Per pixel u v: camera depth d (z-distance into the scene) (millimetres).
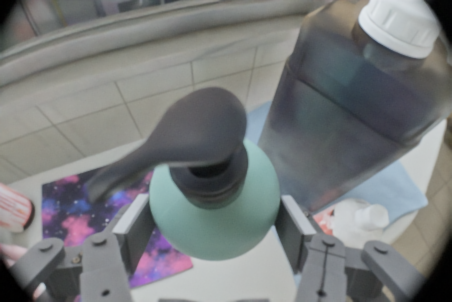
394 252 68
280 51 501
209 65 451
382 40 111
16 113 343
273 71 552
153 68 379
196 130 56
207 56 406
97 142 499
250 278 278
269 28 431
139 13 361
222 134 56
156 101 473
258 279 278
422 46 104
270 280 277
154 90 445
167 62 381
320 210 330
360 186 354
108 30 345
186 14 379
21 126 369
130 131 517
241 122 56
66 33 332
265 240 305
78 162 356
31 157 442
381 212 186
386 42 110
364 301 69
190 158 52
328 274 56
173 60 383
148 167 52
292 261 92
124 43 374
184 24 392
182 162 52
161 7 372
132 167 51
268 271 283
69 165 353
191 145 54
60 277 66
